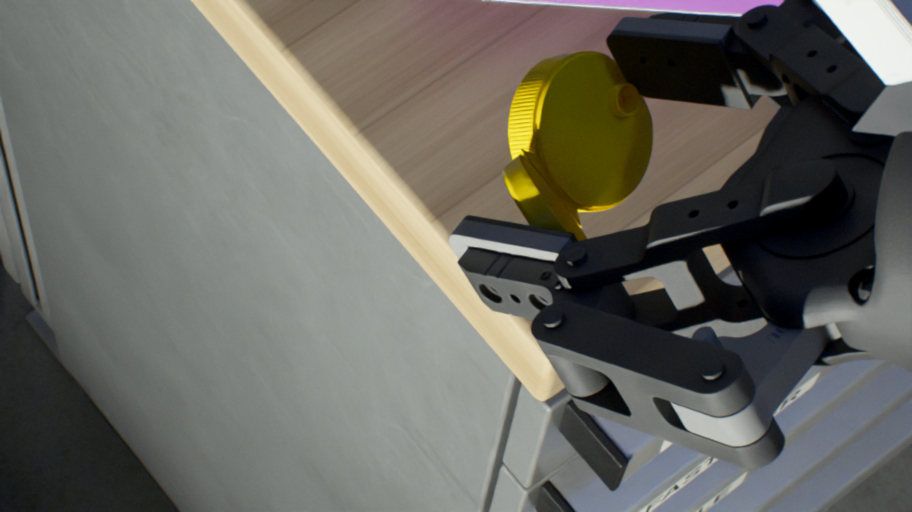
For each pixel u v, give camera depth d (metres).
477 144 0.817
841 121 0.527
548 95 0.589
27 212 1.399
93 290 1.374
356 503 1.147
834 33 0.573
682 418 0.499
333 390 1.056
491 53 0.832
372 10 0.837
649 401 0.503
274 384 1.142
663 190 0.814
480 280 0.556
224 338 1.172
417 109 0.821
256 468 1.292
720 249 0.816
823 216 0.504
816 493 1.322
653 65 0.592
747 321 0.529
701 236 0.513
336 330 0.993
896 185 0.473
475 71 0.829
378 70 0.827
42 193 1.330
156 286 1.230
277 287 1.031
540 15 0.840
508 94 0.826
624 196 0.605
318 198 0.904
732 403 0.483
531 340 0.789
